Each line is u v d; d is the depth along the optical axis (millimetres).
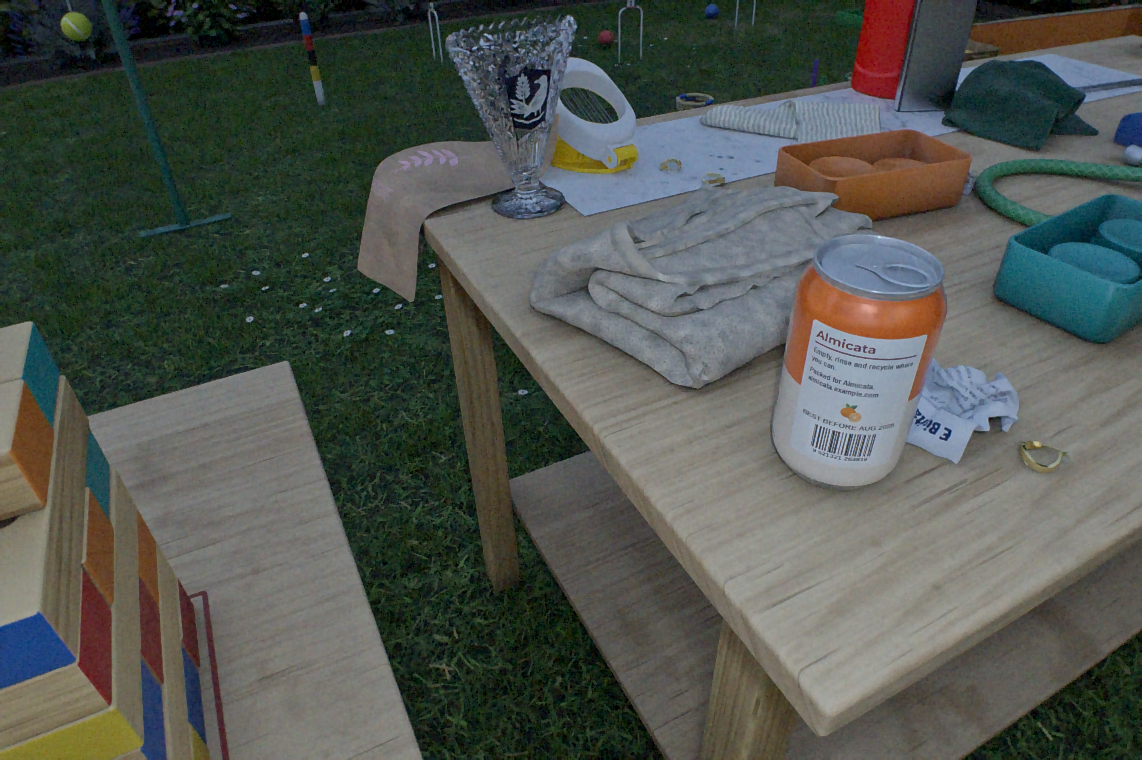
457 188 689
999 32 3340
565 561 888
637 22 4251
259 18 4686
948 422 375
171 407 729
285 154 2558
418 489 1218
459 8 4758
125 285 1780
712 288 460
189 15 4090
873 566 327
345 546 578
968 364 448
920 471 374
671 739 707
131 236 2063
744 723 414
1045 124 739
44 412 357
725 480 374
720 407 421
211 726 459
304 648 504
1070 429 397
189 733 419
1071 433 394
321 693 477
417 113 2911
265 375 769
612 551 898
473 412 848
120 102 3245
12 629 273
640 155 707
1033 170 690
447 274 743
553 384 449
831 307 309
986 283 527
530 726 885
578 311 479
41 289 1819
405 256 668
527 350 477
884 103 879
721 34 3883
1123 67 1021
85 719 314
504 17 4373
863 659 290
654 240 487
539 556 1098
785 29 4021
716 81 3174
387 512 1178
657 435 403
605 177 703
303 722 461
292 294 1757
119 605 371
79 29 1715
